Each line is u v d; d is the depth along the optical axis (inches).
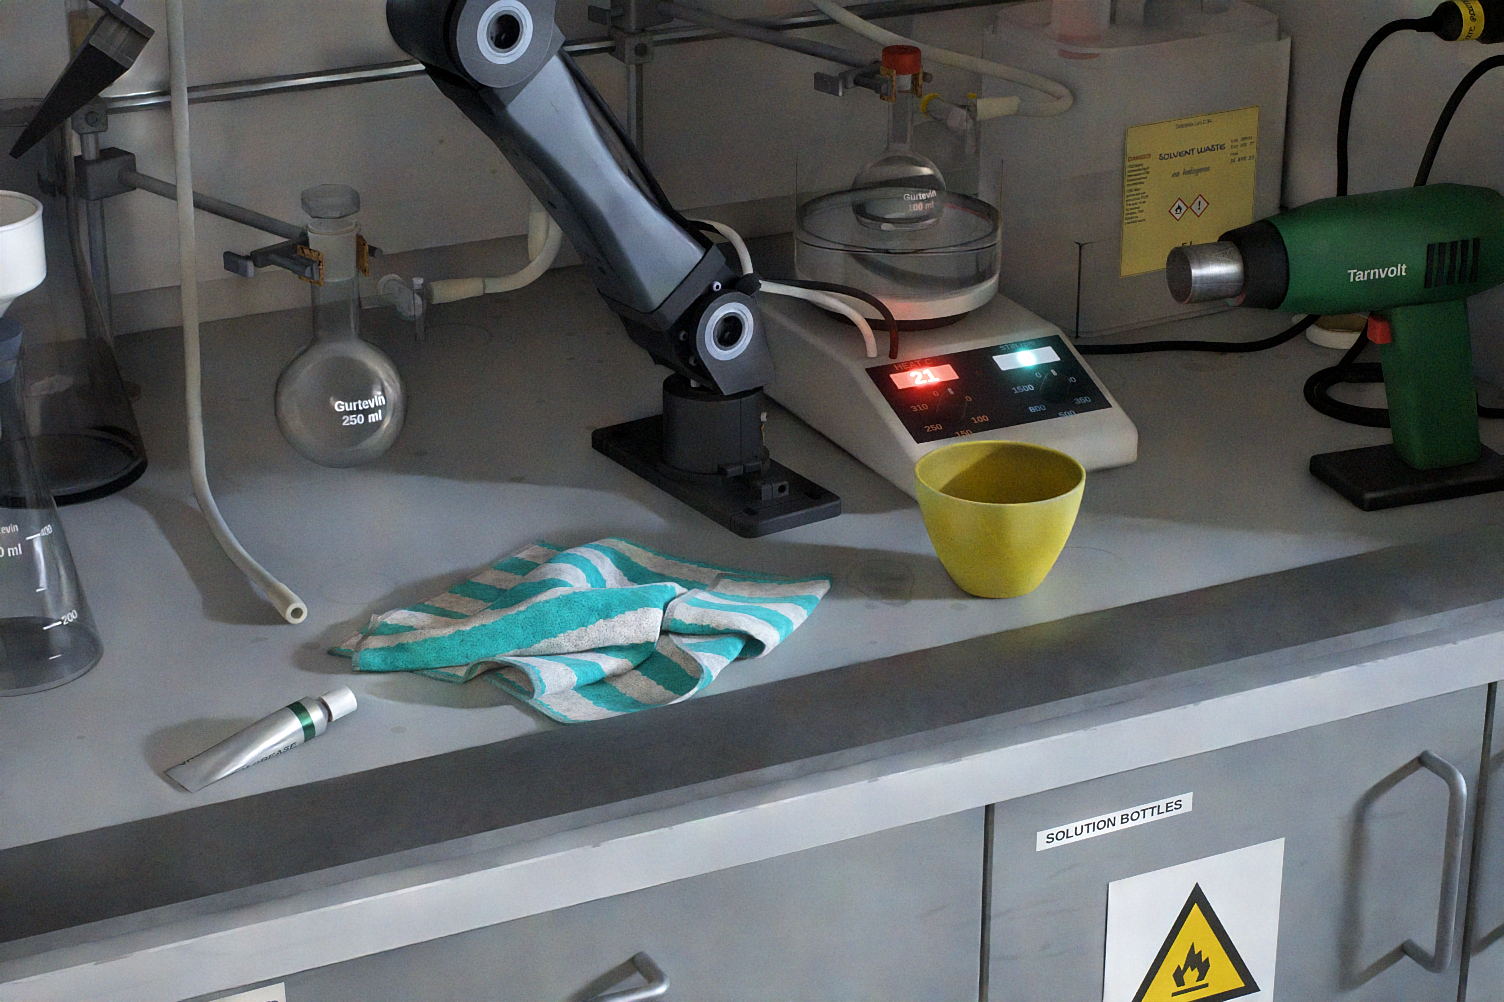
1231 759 72.12
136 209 87.85
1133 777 70.99
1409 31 88.30
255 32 87.62
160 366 88.92
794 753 65.90
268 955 61.23
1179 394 86.97
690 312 77.94
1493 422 85.06
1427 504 79.89
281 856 61.64
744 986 68.12
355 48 89.08
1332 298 76.94
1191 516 79.17
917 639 72.61
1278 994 75.38
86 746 67.70
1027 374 81.83
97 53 65.21
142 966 60.08
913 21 96.82
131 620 73.52
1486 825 76.54
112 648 72.14
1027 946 71.32
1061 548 74.44
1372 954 76.33
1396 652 71.99
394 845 62.31
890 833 68.45
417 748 67.63
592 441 83.23
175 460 82.53
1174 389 87.32
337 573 75.96
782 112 95.88
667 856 64.64
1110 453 80.81
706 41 93.91
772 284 78.53
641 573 75.52
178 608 74.13
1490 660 73.13
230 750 66.51
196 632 72.93
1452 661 72.60
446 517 79.09
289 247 78.45
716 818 64.87
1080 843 70.97
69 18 85.17
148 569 76.17
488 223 92.79
